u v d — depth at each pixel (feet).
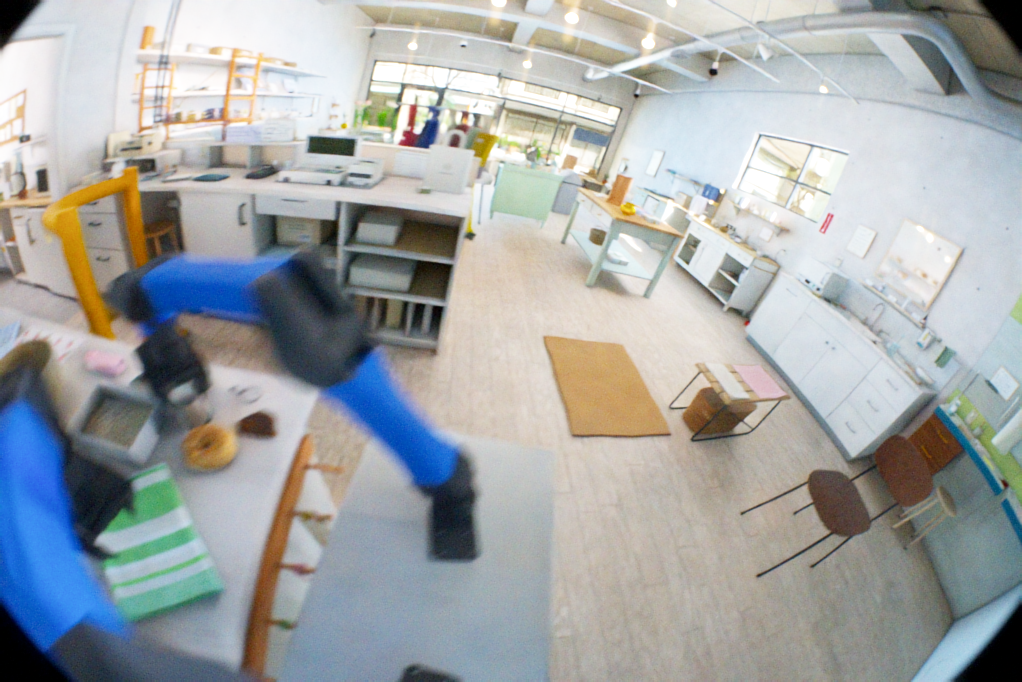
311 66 13.729
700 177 16.080
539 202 14.711
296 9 9.371
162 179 3.869
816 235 9.349
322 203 4.562
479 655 1.024
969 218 3.833
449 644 1.049
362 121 10.563
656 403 6.677
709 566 3.699
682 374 7.863
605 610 3.077
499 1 5.846
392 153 5.824
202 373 1.362
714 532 4.233
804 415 7.462
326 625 0.979
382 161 5.328
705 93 15.252
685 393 7.230
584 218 19.772
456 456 1.495
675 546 3.982
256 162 5.334
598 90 23.456
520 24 14.141
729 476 5.300
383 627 1.052
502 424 5.463
